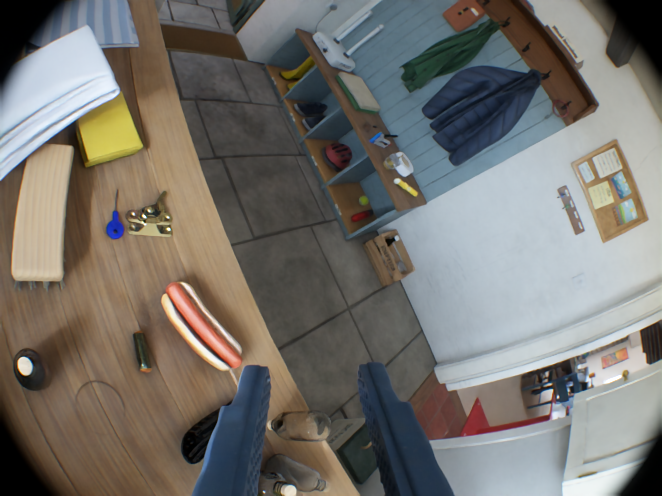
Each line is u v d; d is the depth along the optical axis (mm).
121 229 366
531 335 1934
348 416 1651
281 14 1954
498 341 2093
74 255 311
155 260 393
